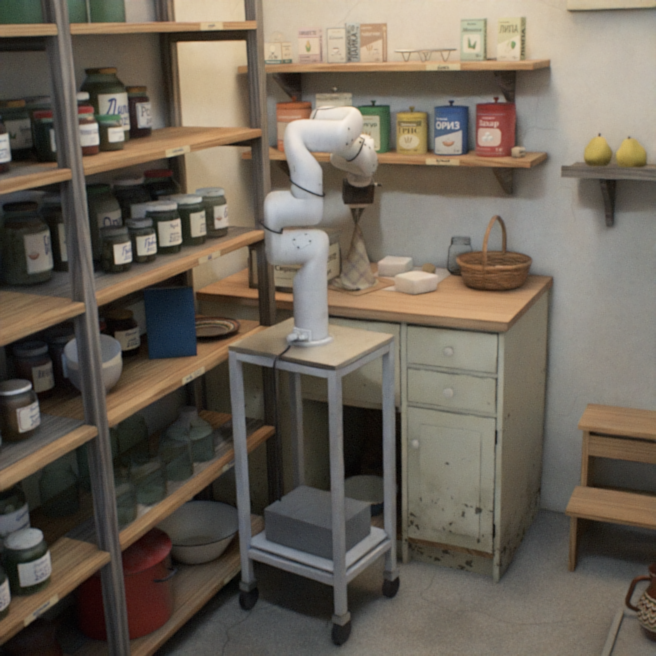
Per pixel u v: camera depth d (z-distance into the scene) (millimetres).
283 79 3408
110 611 2486
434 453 3076
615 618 2827
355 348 2721
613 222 3194
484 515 3064
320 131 2618
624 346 3295
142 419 3109
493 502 3040
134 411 2462
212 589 2907
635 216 3166
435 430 3053
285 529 2918
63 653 2627
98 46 2743
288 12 3484
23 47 2134
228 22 2679
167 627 2728
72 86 2138
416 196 3465
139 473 2857
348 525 2871
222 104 3352
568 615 2936
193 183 3239
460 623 2913
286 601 3052
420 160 3186
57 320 2169
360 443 3781
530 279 3295
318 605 3026
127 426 3041
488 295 3118
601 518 3062
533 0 3121
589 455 3253
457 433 3023
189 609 2809
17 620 2157
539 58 3161
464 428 3013
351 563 2832
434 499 3121
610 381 3347
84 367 2303
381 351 2782
